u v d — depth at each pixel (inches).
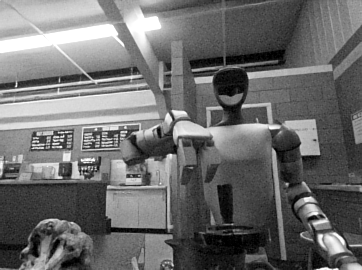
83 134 223.38
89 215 97.77
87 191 97.34
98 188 105.94
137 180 189.27
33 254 17.49
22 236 91.45
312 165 114.51
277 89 125.44
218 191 13.90
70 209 89.68
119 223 175.91
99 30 167.85
